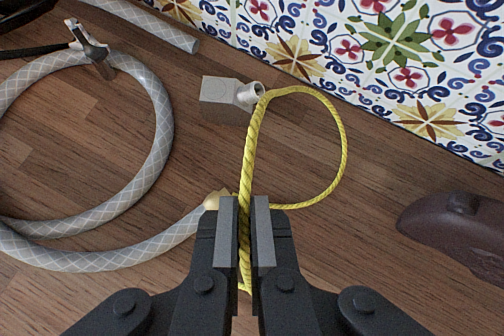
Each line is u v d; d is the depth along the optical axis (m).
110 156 0.276
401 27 0.198
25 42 0.305
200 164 0.275
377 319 0.071
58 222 0.246
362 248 0.258
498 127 0.229
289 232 0.104
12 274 0.249
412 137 0.285
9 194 0.266
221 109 0.256
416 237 0.236
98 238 0.257
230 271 0.087
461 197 0.180
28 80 0.283
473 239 0.186
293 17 0.235
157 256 0.254
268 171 0.274
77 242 0.256
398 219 0.257
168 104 0.276
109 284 0.248
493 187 0.273
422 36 0.196
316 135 0.284
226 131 0.283
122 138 0.280
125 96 0.291
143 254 0.240
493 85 0.201
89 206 0.264
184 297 0.077
